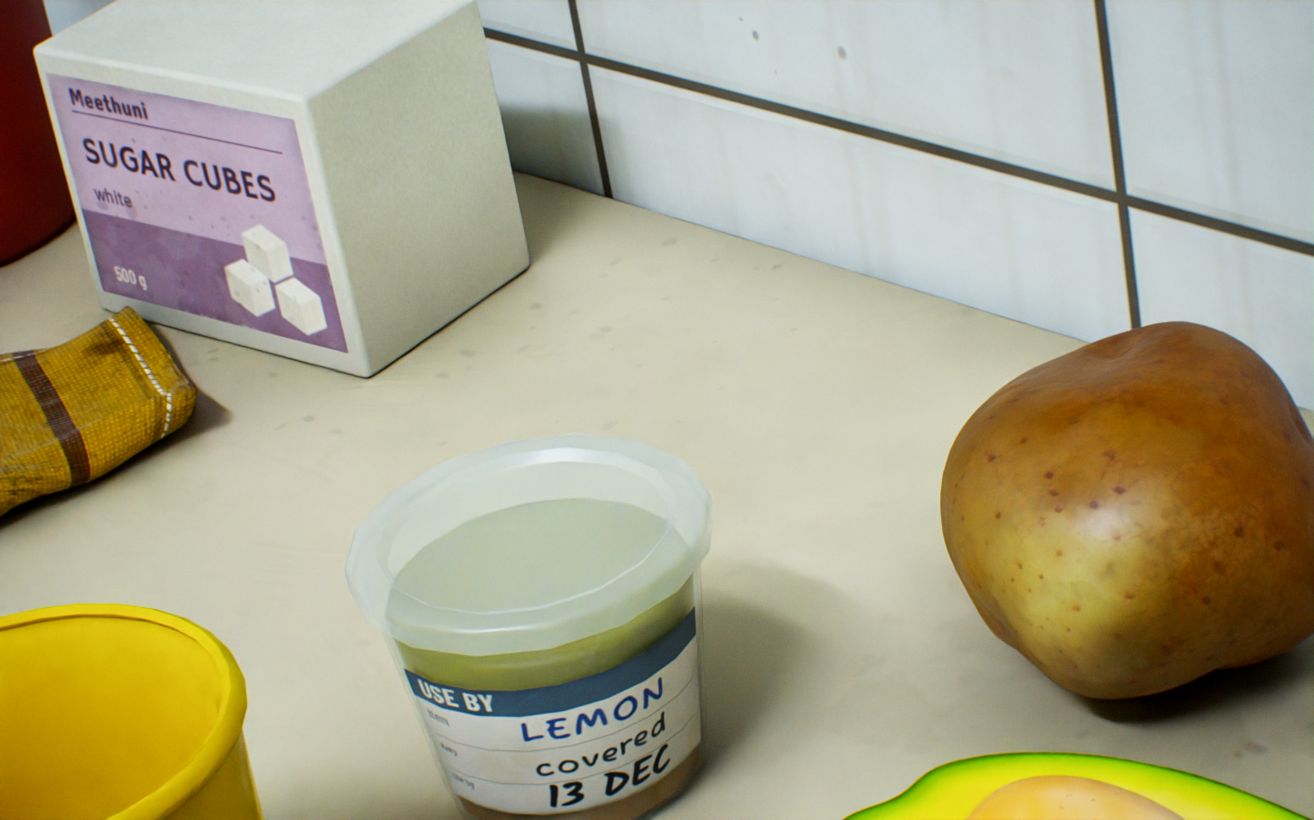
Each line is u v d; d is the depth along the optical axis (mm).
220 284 925
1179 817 608
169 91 898
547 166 1009
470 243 925
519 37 990
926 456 821
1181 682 693
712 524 810
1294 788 680
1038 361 854
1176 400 684
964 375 854
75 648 640
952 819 627
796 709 735
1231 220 812
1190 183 817
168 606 817
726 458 836
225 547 838
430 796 728
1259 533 674
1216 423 680
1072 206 851
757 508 813
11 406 916
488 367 900
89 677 643
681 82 944
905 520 797
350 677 776
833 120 904
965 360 860
